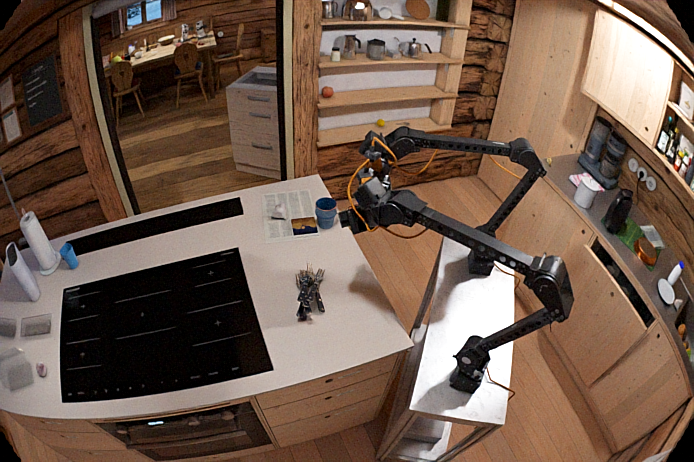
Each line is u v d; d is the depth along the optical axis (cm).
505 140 290.6
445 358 117.2
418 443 157.1
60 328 104.0
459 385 106.9
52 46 131.0
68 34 132.3
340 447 168.3
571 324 183.1
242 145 305.0
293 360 108.7
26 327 99.6
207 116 404.8
